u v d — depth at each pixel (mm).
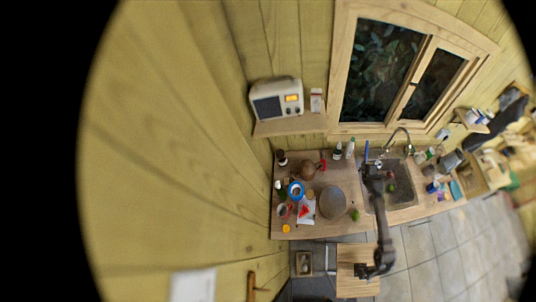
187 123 247
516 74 387
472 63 462
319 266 1477
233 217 440
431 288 1237
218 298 287
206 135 317
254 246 593
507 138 735
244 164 561
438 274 1298
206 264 272
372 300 1275
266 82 541
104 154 84
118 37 81
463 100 651
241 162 533
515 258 1101
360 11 378
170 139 201
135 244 117
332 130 931
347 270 768
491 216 1519
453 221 1582
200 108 289
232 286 366
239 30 398
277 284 894
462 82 553
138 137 134
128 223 112
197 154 282
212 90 334
